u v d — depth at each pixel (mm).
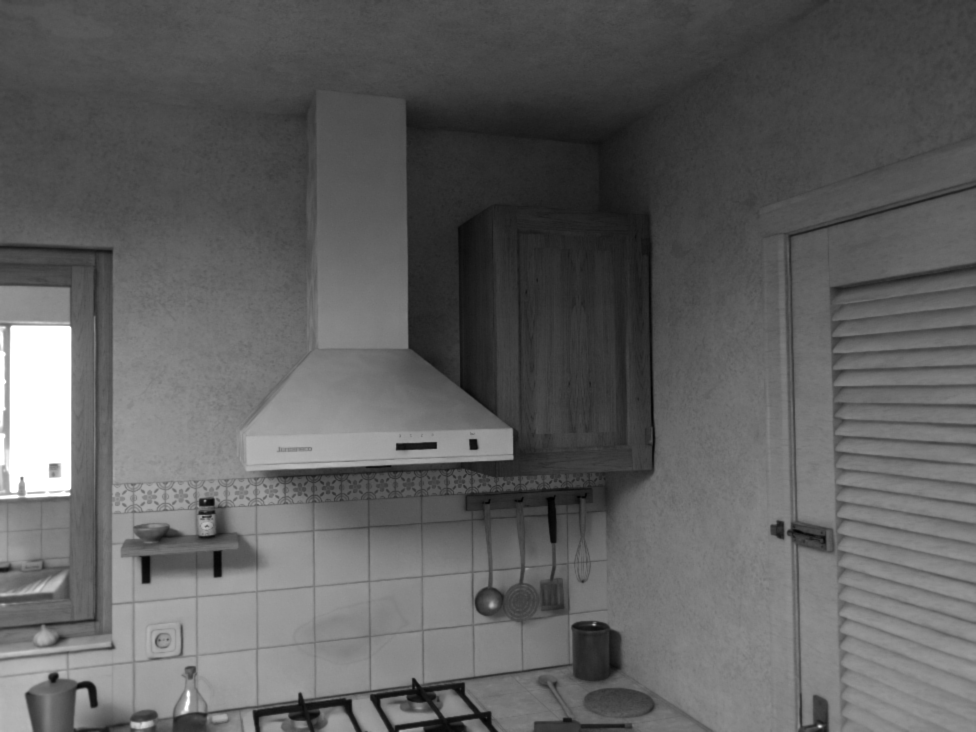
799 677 1709
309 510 2228
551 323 2151
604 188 2523
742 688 1887
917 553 1452
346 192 2072
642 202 2307
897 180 1450
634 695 2181
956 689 1360
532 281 2139
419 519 2327
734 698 1915
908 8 1440
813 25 1663
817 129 1653
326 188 2056
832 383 1622
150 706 2082
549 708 2128
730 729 1930
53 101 2062
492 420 1936
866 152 1532
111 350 2133
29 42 1762
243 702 2156
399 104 2124
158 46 1792
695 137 2060
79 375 2088
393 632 2292
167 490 2111
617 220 2224
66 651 2024
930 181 1384
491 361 2130
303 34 1743
